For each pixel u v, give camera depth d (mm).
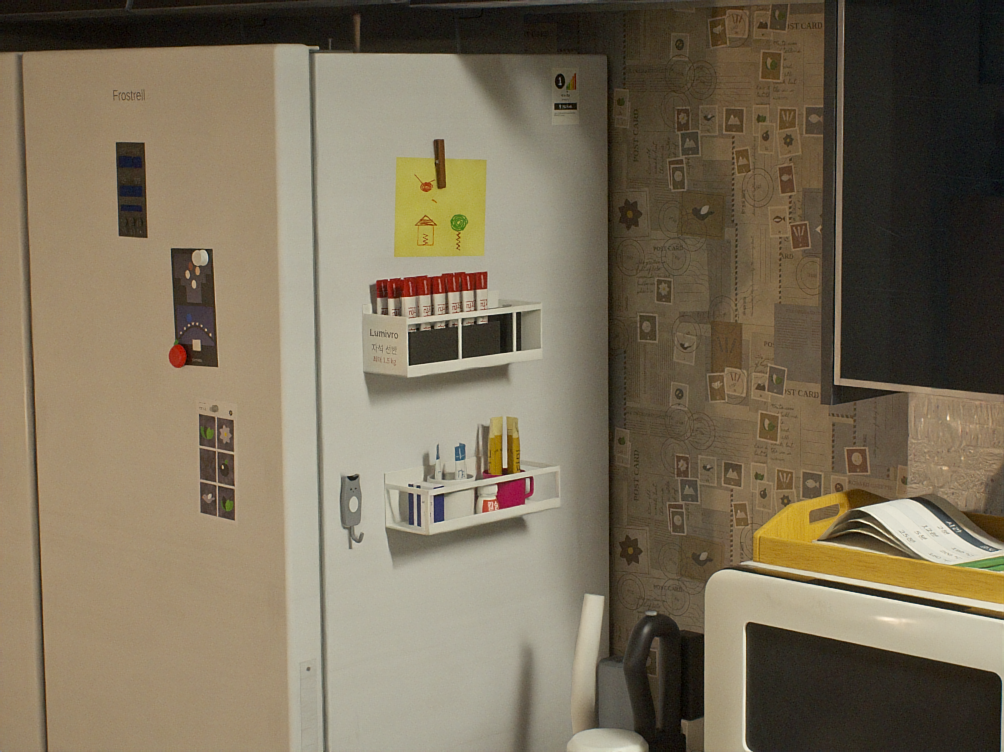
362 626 3098
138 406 3192
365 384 3064
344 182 3005
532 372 3307
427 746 3212
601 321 3411
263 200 2950
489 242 3218
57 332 3316
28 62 3299
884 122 2659
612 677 3421
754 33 3206
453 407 3193
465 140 3165
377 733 3136
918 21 2612
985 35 2551
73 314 3283
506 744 3334
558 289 3334
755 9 3201
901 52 2633
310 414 2995
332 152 2985
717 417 3324
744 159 3241
